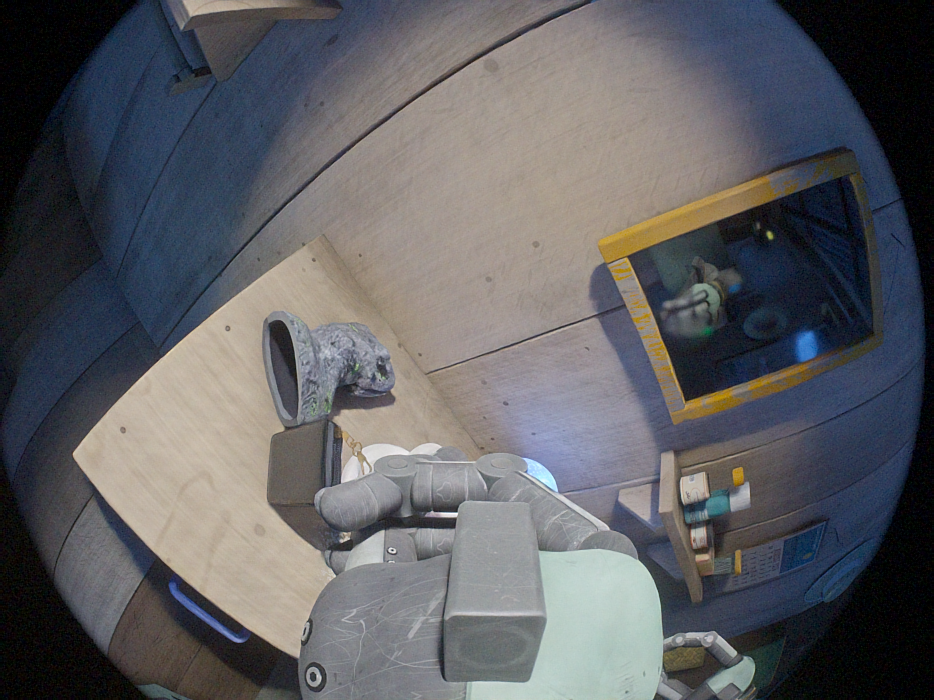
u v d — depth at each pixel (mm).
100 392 856
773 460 554
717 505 549
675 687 259
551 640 61
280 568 393
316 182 563
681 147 383
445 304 610
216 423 395
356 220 579
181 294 832
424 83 436
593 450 673
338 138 511
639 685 61
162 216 716
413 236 565
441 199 521
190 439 365
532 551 64
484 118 444
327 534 459
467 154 476
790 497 579
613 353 561
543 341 590
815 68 218
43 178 666
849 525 548
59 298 772
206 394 395
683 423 582
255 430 431
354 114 485
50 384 702
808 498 563
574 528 103
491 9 358
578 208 469
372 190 544
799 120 289
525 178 471
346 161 530
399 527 137
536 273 536
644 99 368
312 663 70
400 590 78
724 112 336
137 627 650
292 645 358
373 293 643
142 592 738
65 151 753
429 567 83
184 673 689
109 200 762
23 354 614
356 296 620
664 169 405
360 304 622
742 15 240
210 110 537
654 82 352
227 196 627
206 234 696
